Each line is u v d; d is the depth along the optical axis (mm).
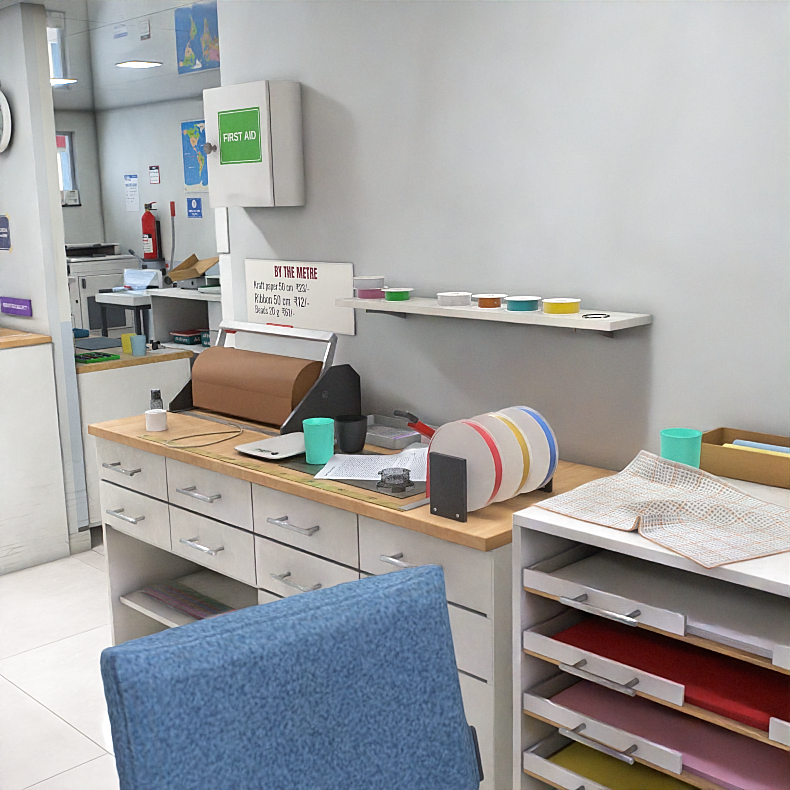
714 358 2125
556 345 2409
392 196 2719
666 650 1754
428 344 2707
